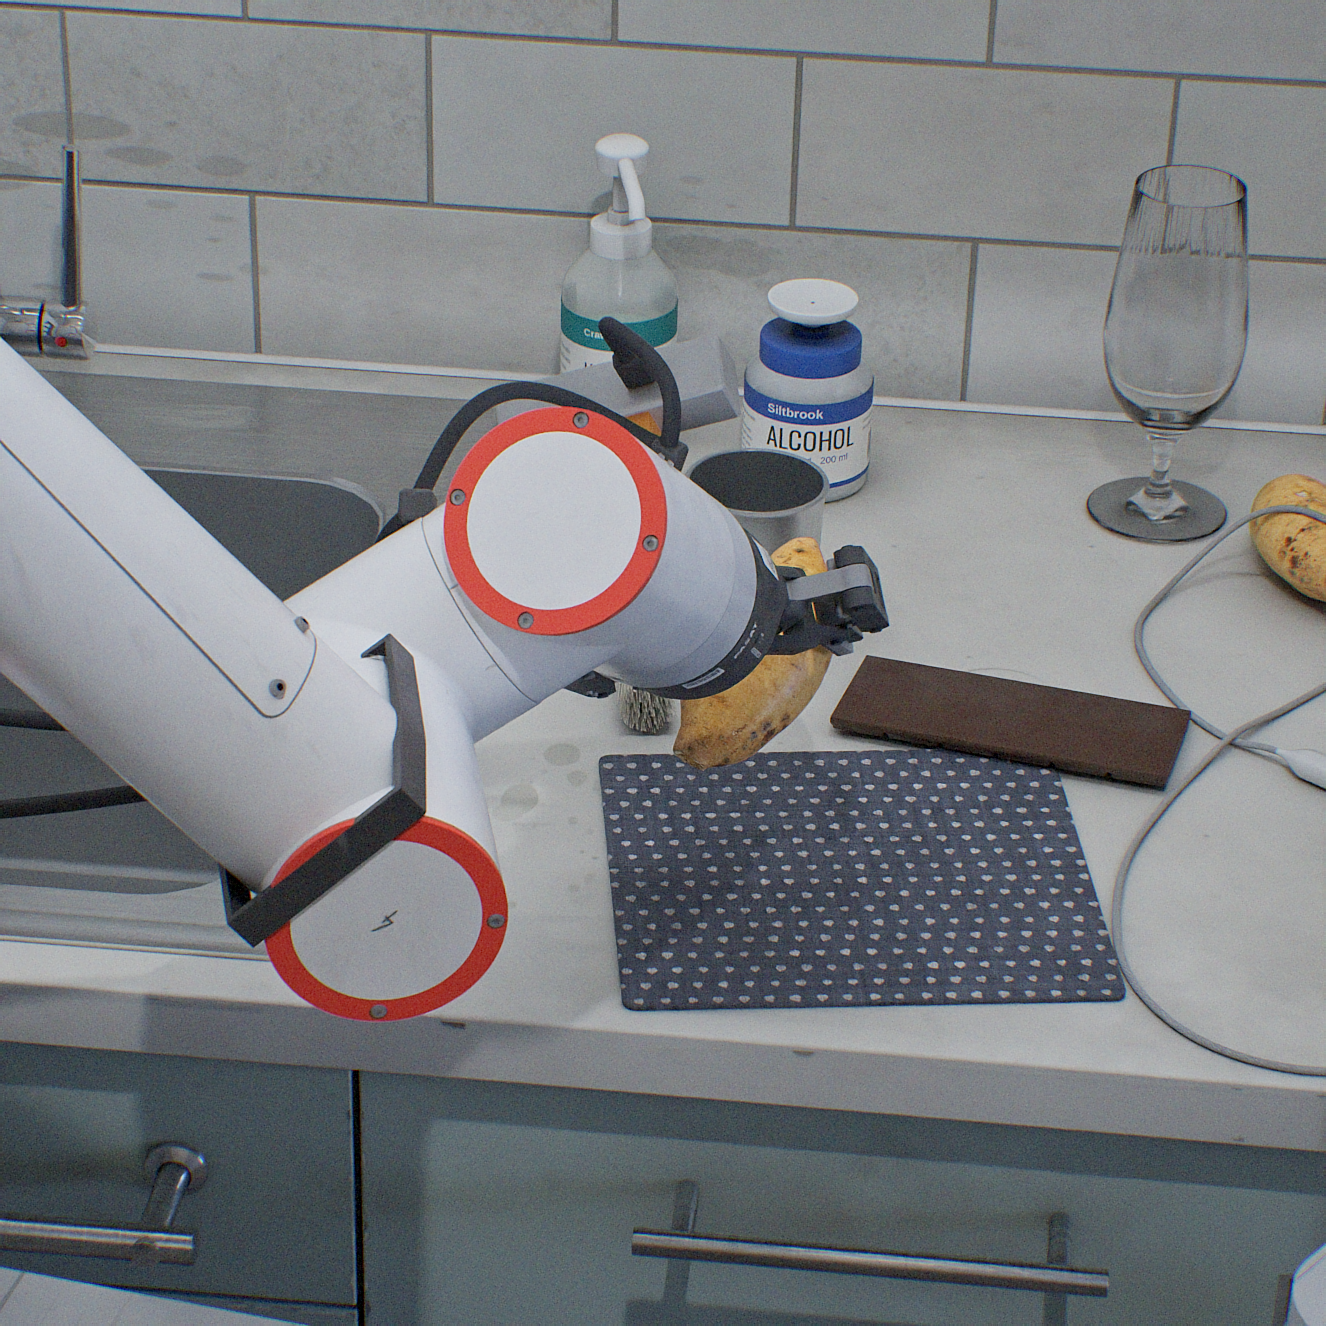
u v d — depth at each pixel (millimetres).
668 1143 1528
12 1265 1602
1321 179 1900
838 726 1677
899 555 1839
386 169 1955
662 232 1956
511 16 1903
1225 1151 1498
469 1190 1552
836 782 1641
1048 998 1497
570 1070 1489
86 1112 1553
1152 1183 1510
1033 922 1546
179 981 1499
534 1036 1482
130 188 1979
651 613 1232
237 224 1982
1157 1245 1526
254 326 2013
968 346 1972
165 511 1104
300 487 1900
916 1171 1521
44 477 1069
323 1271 1584
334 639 1228
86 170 1975
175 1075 1538
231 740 1114
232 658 1109
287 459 1912
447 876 1143
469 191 1956
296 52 1927
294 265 1990
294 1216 1570
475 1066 1493
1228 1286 1533
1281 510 1792
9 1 1930
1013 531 1864
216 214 1980
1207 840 1611
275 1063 1529
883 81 1898
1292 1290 1069
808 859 1585
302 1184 1561
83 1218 1584
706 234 1954
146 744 1111
